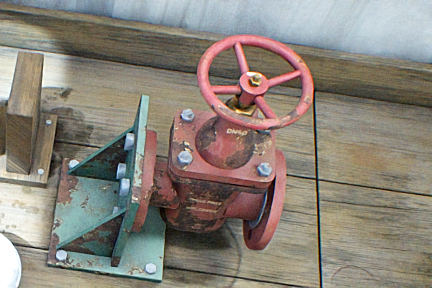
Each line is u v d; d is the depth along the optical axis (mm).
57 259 1111
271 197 983
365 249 1165
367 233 1179
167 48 1258
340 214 1192
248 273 1134
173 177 945
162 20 1252
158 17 1242
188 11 1254
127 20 1233
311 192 1208
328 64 1240
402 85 1261
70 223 1142
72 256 1116
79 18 1229
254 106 865
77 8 1284
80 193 1167
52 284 1106
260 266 1140
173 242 1150
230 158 913
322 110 1287
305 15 1190
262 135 955
